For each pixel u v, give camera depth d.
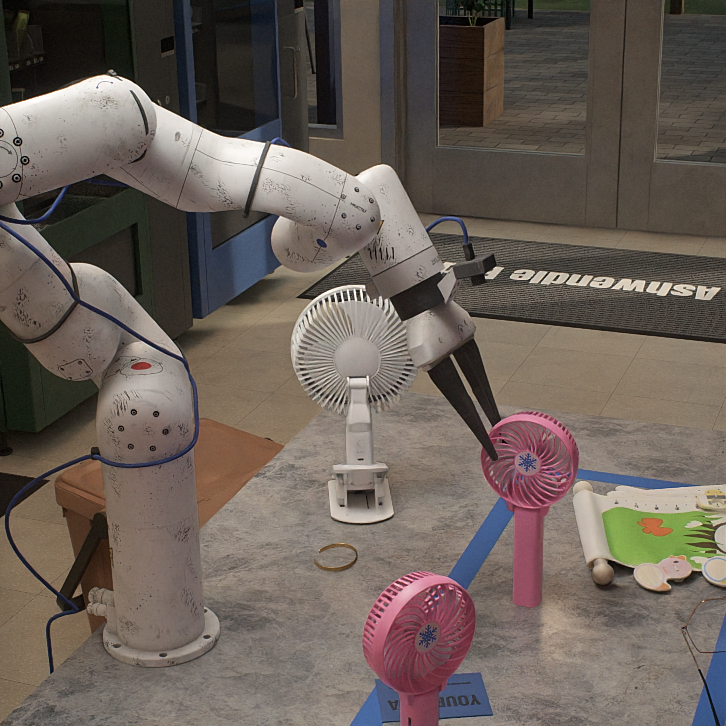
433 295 1.586
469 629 1.311
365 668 1.555
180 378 1.528
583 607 1.663
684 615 1.643
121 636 1.592
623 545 1.768
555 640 1.600
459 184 5.939
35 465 3.832
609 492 1.895
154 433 1.478
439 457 2.046
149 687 1.530
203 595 1.704
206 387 4.316
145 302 4.222
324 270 5.356
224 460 2.749
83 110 1.360
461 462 2.029
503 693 1.507
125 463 1.490
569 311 4.860
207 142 1.480
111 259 4.047
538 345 4.590
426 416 2.181
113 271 4.064
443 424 2.152
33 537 3.457
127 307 1.570
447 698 1.498
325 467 2.022
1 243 1.418
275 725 1.463
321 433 2.130
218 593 1.708
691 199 5.619
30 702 1.508
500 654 1.576
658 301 4.942
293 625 1.639
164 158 1.456
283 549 1.804
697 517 1.833
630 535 1.788
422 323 1.570
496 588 1.706
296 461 2.042
